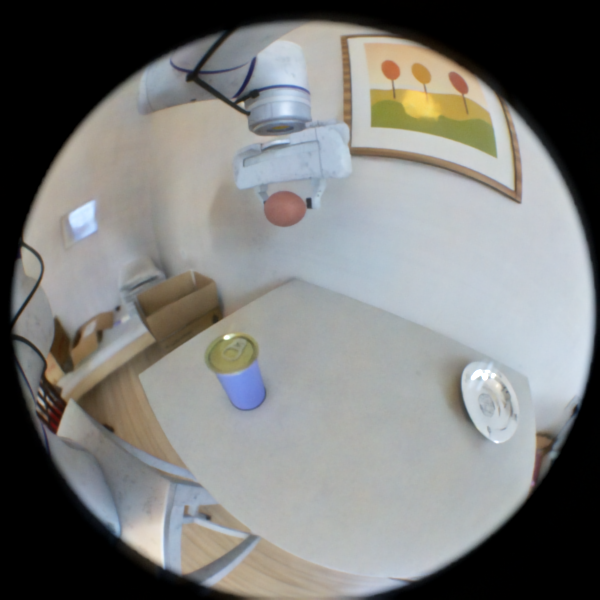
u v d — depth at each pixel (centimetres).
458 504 6.4
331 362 28.7
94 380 71.0
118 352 93.5
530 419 9.7
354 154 28.1
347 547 6.2
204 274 98.4
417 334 34.4
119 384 98.8
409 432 18.0
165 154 71.4
